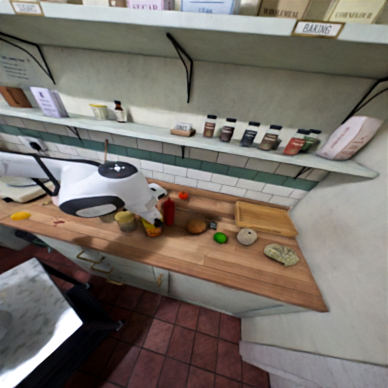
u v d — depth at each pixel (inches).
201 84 20.38
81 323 18.13
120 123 24.25
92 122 22.05
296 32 9.89
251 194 32.12
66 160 11.98
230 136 20.03
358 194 19.02
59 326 17.67
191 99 21.96
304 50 11.84
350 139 17.07
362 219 17.60
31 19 13.15
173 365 31.22
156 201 15.58
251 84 19.17
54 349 16.18
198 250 22.38
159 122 25.58
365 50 10.55
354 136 16.75
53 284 21.33
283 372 21.55
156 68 20.26
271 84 18.72
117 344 32.90
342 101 18.33
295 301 17.78
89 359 30.55
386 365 12.23
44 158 10.97
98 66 21.68
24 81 25.86
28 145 35.93
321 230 22.94
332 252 20.02
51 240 24.84
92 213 11.19
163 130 23.42
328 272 19.68
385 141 17.82
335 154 18.63
